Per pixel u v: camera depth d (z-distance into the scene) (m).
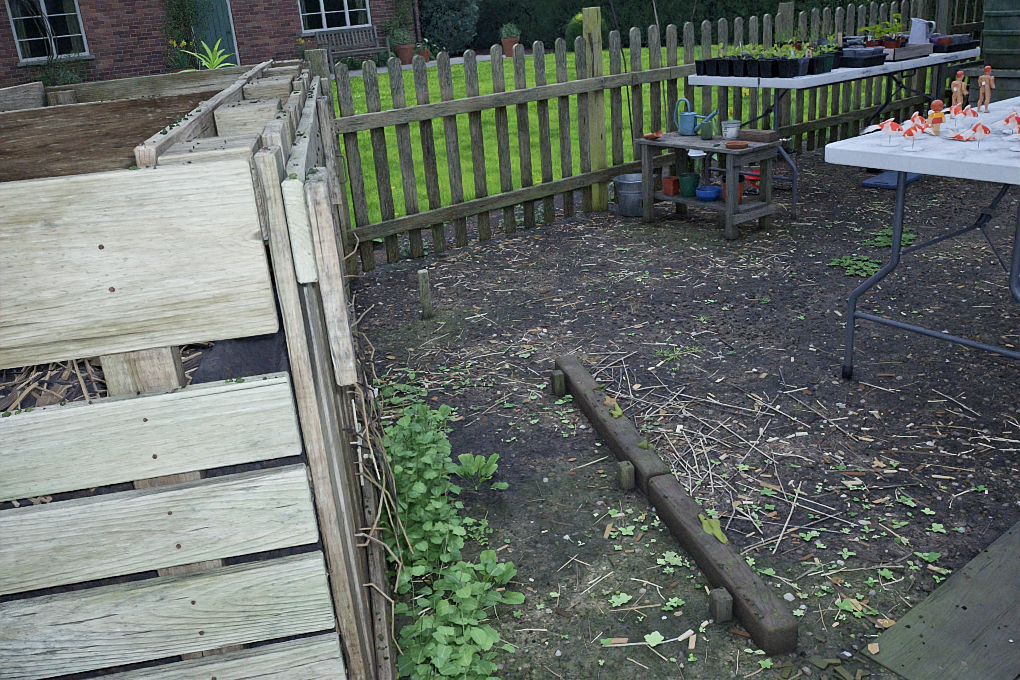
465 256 4.441
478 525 2.128
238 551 0.939
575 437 2.524
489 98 4.373
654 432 2.516
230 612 0.964
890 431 2.414
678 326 3.289
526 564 1.966
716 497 2.164
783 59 4.347
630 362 3.002
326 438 1.001
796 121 6.095
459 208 4.425
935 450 2.297
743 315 3.346
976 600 1.734
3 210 0.773
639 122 5.126
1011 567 1.820
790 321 3.246
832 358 2.902
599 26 4.755
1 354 0.817
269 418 0.893
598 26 4.750
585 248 4.401
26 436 0.849
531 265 4.196
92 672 1.027
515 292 3.822
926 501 2.079
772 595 1.704
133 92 2.634
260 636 0.983
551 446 2.481
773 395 2.679
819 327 3.166
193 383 0.926
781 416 2.542
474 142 4.429
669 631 1.723
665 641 1.695
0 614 0.910
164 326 0.839
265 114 1.240
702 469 2.292
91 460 0.871
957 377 2.691
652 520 2.098
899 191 2.428
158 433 0.875
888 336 3.039
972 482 2.133
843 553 1.904
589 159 4.950
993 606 1.713
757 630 1.656
